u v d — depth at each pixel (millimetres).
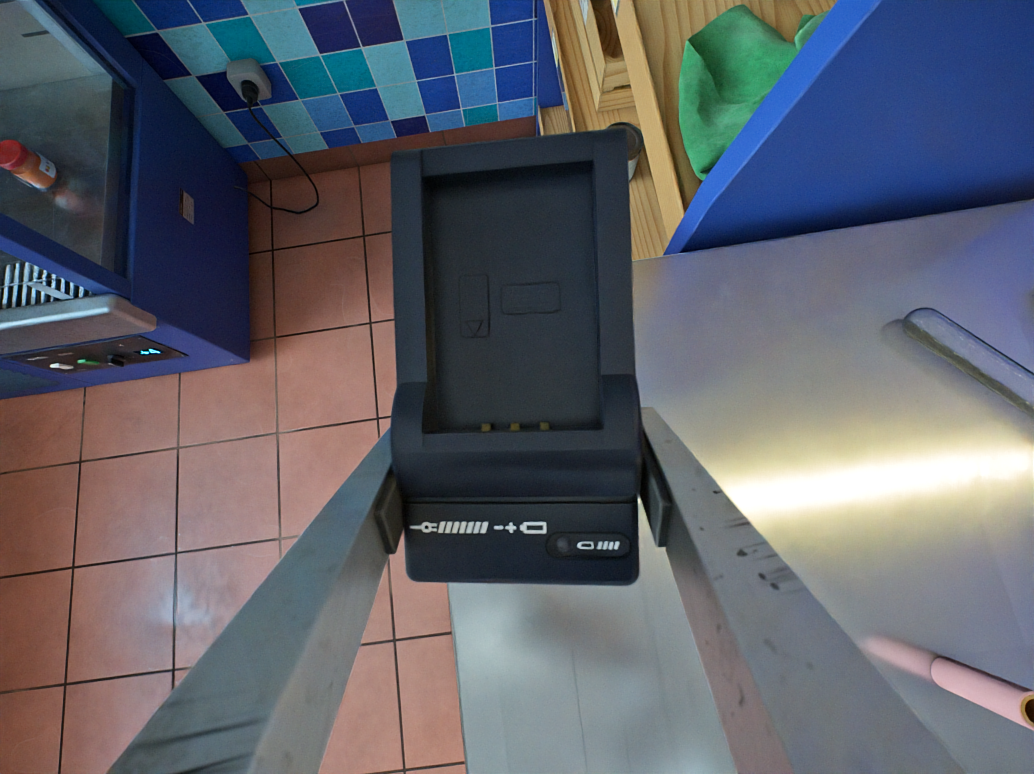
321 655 60
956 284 363
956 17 230
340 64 1121
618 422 79
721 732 307
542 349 91
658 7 486
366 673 1139
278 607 62
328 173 1454
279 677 53
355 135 1334
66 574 1232
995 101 293
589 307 90
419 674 1132
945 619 314
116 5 936
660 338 367
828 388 352
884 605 318
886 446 340
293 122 1263
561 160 85
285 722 51
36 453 1309
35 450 1311
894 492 333
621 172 83
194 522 1242
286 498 1242
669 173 434
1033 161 365
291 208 1434
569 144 85
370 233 1400
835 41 240
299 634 58
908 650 311
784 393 353
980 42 247
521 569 86
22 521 1269
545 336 91
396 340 89
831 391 351
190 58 1058
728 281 374
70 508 1270
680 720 310
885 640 313
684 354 364
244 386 1317
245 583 1201
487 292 92
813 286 370
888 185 370
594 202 87
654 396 358
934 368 350
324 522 77
